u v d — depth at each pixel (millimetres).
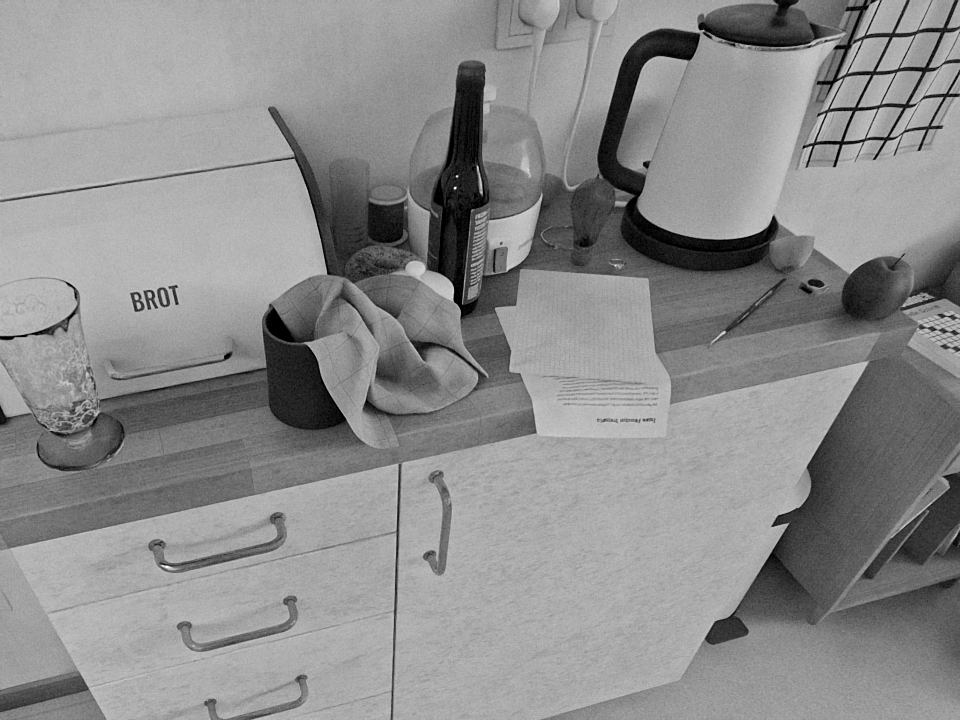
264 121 811
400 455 734
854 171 1144
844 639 1590
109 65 784
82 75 784
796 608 1643
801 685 1523
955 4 909
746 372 784
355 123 894
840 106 976
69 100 797
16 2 726
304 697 1017
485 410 733
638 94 963
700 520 1026
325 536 836
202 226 715
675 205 858
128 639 874
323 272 738
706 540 1070
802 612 1636
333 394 668
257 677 1009
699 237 865
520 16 850
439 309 715
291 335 710
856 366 874
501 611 1058
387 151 929
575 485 893
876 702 1495
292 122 874
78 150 776
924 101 1008
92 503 671
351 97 872
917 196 1215
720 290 856
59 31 752
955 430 1188
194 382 773
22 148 782
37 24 743
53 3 735
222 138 786
